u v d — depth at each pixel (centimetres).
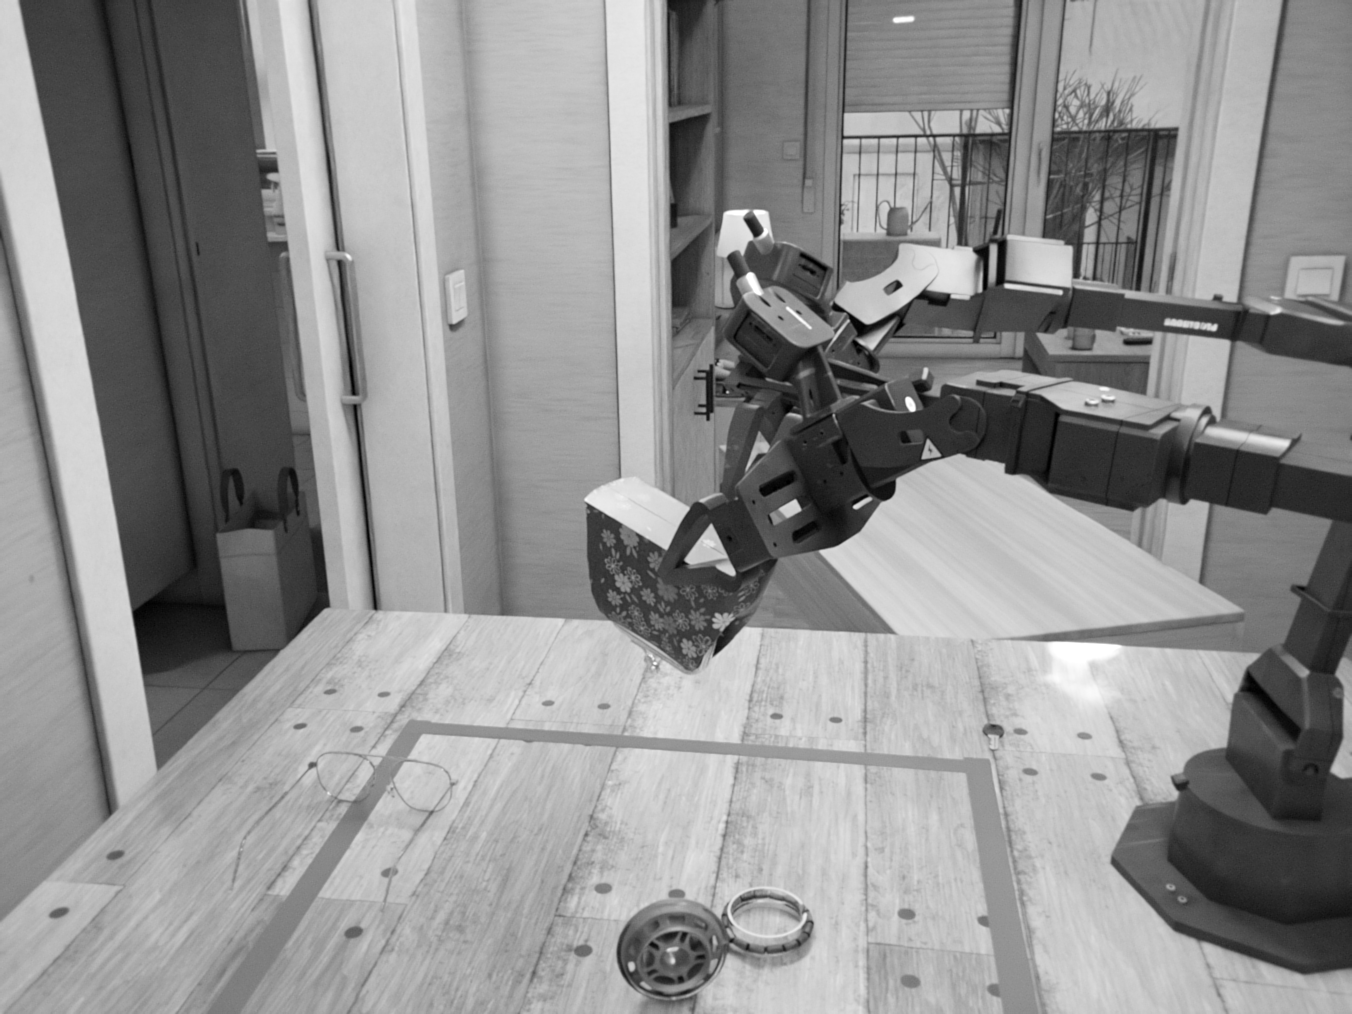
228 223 380.2
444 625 150.3
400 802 113.6
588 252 238.8
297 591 350.4
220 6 374.0
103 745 124.7
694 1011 87.6
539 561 261.4
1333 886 94.1
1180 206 235.0
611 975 91.2
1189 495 55.8
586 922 96.9
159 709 309.2
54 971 93.9
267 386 407.2
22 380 112.1
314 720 128.6
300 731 126.5
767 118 646.1
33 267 111.4
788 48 634.0
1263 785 95.6
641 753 120.7
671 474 299.8
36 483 114.3
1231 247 219.8
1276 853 93.3
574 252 239.3
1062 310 84.9
